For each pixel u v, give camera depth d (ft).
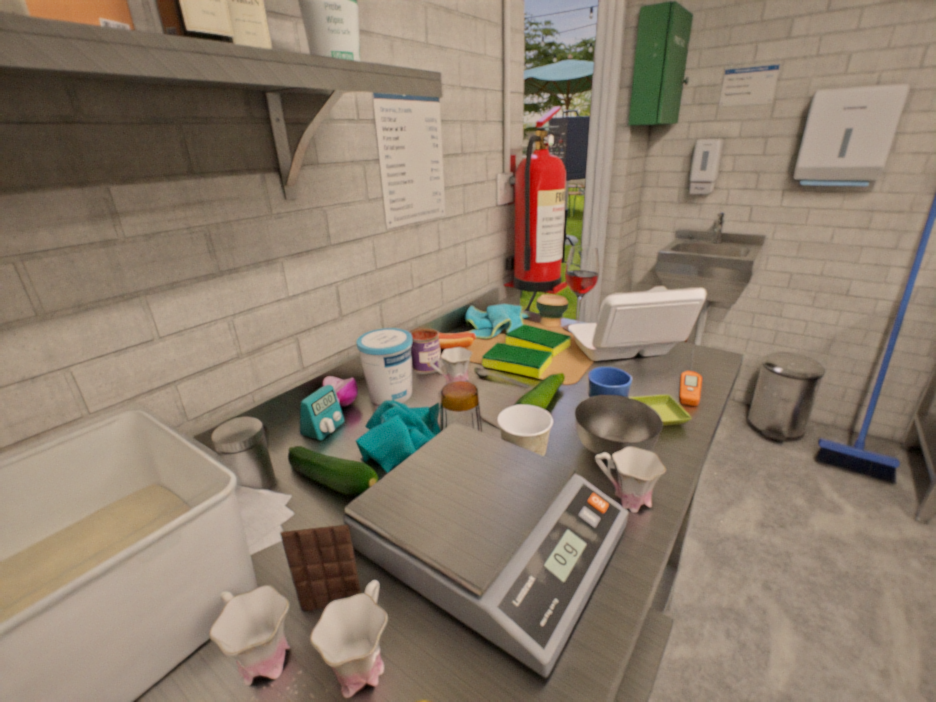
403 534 1.748
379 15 2.889
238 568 1.654
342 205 2.976
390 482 2.017
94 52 1.202
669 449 2.525
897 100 5.574
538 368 3.266
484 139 4.048
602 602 1.713
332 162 2.846
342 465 2.232
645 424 2.581
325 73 1.746
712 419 2.773
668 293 3.126
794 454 6.980
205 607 1.582
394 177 3.273
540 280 4.515
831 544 5.457
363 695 1.452
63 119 1.811
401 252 3.513
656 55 6.266
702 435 2.631
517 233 4.466
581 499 1.975
